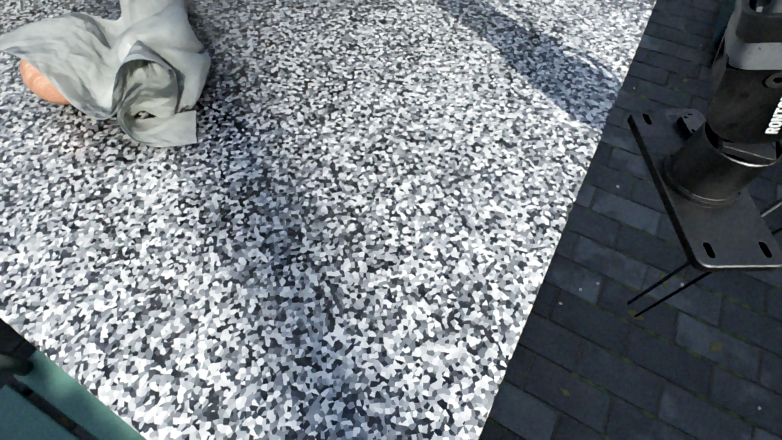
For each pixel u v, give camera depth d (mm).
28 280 352
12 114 462
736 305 1083
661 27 1731
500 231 369
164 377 307
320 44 519
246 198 394
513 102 457
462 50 507
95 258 362
